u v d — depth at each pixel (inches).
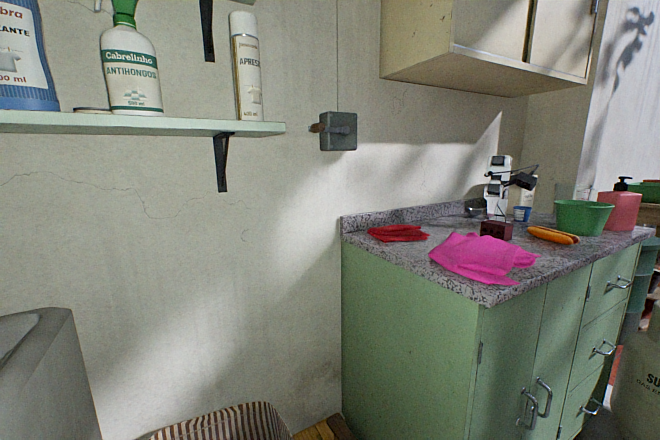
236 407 34.33
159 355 30.98
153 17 25.33
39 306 25.25
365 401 39.13
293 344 39.30
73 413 20.15
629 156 86.47
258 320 36.00
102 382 28.79
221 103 29.29
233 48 24.85
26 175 23.28
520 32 34.61
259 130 24.03
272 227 34.56
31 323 20.80
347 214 39.61
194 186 29.52
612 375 58.23
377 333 34.63
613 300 38.58
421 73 35.84
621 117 78.25
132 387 30.25
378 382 35.74
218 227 31.47
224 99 29.35
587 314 34.61
